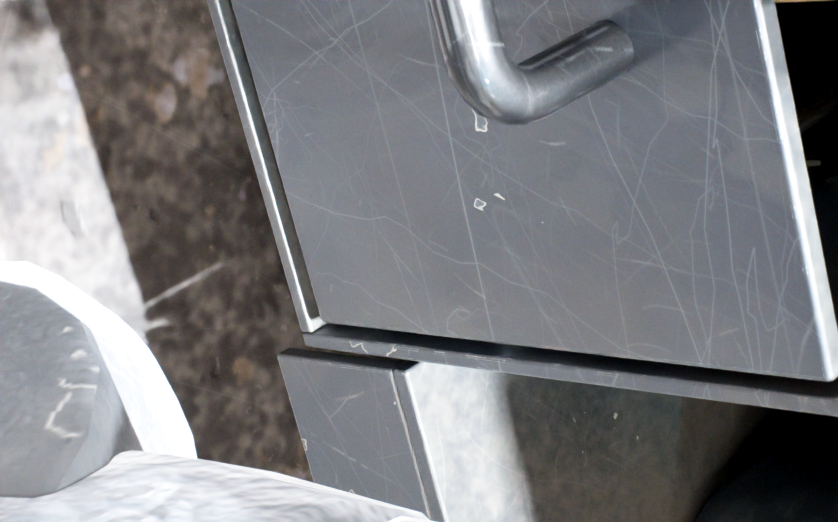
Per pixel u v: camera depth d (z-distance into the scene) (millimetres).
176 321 535
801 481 519
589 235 395
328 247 453
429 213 425
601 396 501
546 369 420
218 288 545
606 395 502
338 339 464
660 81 366
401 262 437
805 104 488
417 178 423
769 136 355
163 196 530
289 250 464
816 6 574
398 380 453
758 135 356
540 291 411
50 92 502
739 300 375
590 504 500
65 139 506
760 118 354
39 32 499
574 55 358
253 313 555
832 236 447
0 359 53
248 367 555
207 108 539
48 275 96
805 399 374
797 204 357
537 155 396
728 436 541
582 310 405
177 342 536
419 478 463
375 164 430
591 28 366
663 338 393
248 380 555
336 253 452
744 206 365
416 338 451
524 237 408
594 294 401
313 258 458
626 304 396
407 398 453
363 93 423
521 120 350
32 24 497
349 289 454
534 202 402
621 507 509
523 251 410
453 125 409
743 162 361
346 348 463
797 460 534
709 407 534
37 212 501
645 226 384
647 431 515
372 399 462
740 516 515
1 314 55
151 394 94
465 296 428
